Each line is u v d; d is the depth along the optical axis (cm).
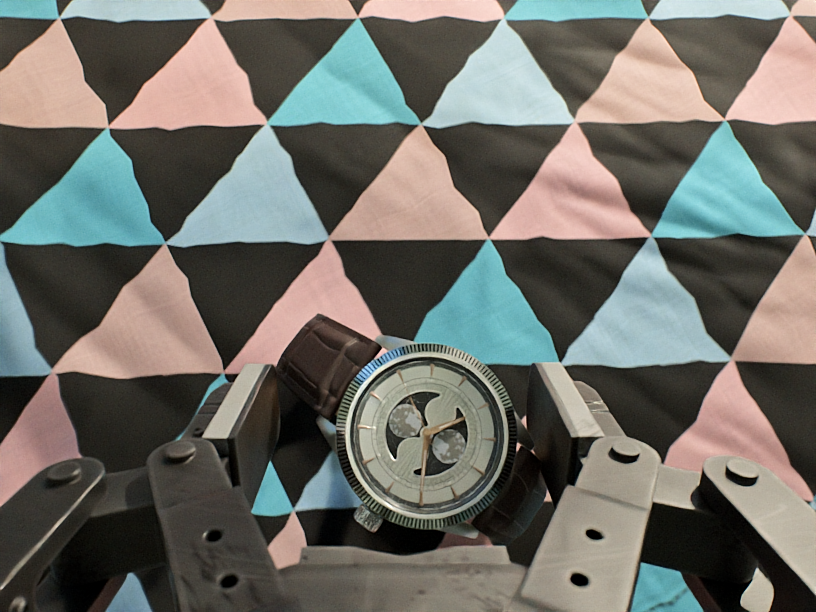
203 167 20.0
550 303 19.3
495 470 12.7
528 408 15.1
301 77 20.9
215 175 20.0
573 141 20.6
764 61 21.5
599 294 19.5
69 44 20.9
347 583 7.8
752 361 19.1
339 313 19.1
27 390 17.9
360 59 21.1
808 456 18.5
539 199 20.1
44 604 9.8
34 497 9.4
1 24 20.9
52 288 18.6
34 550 8.3
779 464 18.4
